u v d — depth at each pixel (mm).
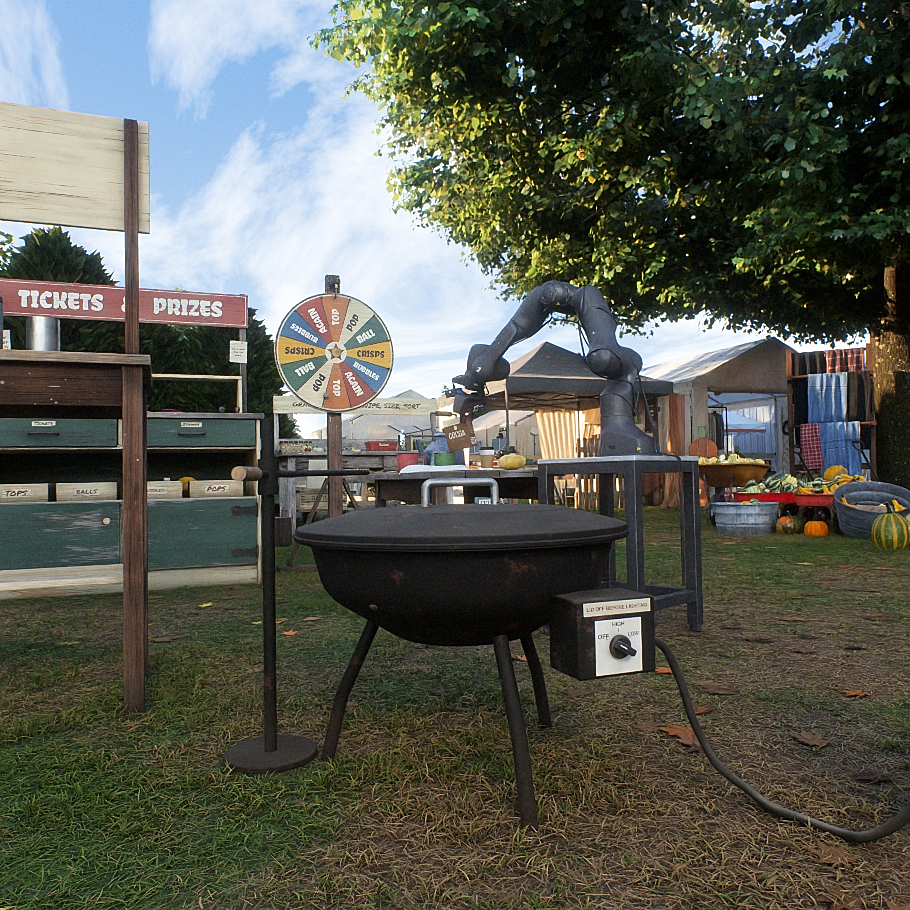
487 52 8146
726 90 6719
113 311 4268
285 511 7386
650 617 1177
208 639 2553
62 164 1743
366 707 1732
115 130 1787
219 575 3903
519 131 8900
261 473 1382
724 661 2119
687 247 10490
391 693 1853
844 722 1597
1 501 3597
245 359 4533
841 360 9320
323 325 4445
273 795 1269
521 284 11267
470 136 8532
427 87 8992
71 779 1349
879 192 7376
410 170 11333
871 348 9179
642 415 13018
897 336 9631
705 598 3126
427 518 1197
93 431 3692
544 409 14895
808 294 10219
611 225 10073
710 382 13177
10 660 2282
